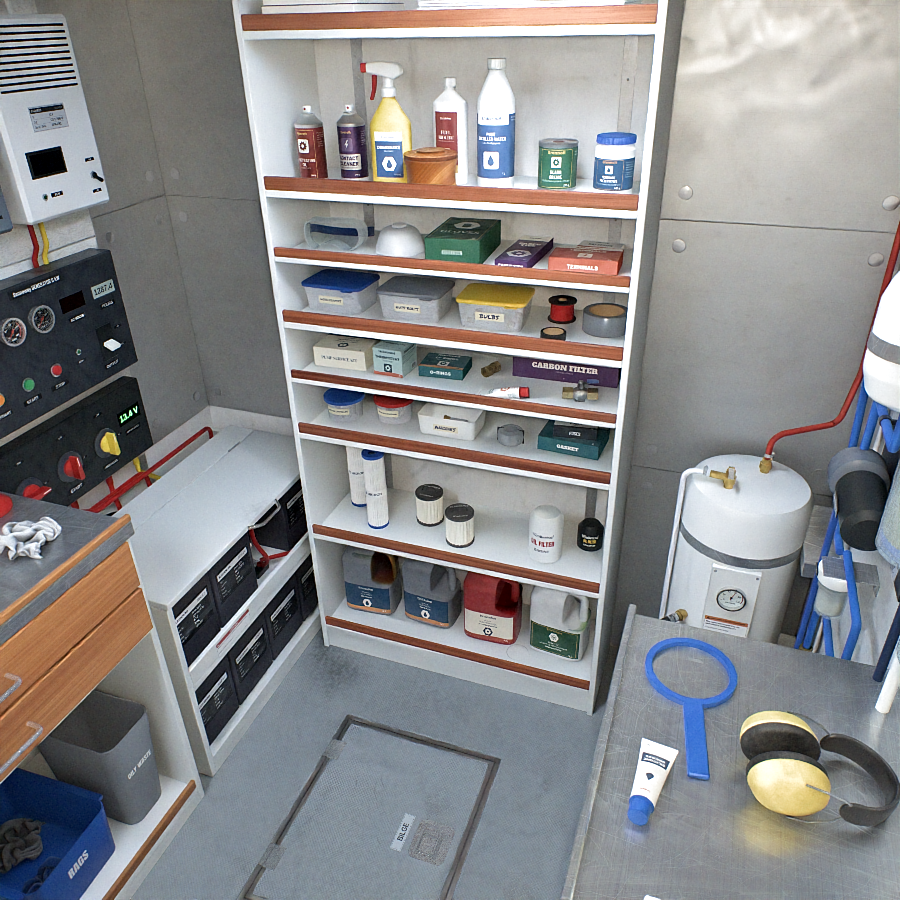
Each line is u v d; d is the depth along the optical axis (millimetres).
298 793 2007
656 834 939
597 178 1584
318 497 2237
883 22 1446
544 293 1947
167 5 1915
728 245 1734
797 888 878
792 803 923
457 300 1803
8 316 1681
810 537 1812
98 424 2008
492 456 1884
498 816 1938
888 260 1638
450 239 1699
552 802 1969
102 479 2053
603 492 2176
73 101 1706
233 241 2189
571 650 2235
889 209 1589
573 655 2243
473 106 1784
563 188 1652
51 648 1403
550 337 1736
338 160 1964
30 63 1591
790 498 1744
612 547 1964
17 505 1607
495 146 1616
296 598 2454
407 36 1474
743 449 1961
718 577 1805
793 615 2151
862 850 916
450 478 2342
